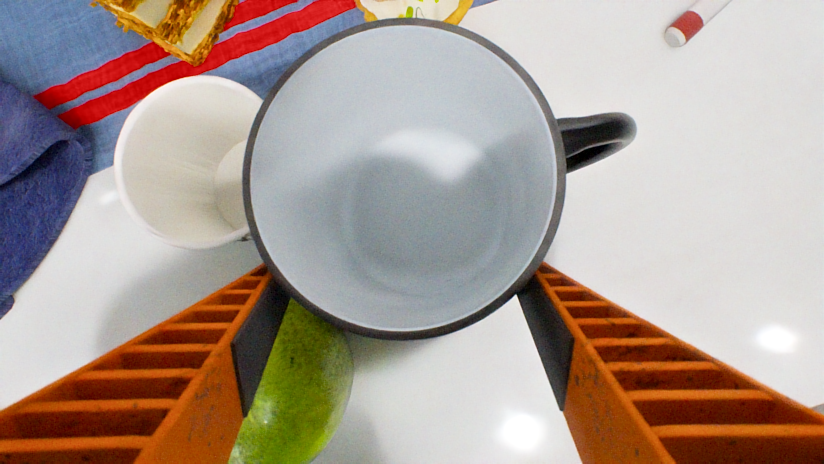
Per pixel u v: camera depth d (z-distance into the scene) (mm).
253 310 109
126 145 168
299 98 132
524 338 210
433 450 210
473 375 211
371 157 209
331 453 214
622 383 88
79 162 226
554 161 115
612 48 216
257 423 156
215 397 89
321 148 167
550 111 115
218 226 207
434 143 210
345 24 226
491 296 119
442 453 210
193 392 80
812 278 203
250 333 106
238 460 155
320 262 158
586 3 218
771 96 209
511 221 186
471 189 208
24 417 76
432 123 197
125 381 85
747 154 208
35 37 238
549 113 115
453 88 157
